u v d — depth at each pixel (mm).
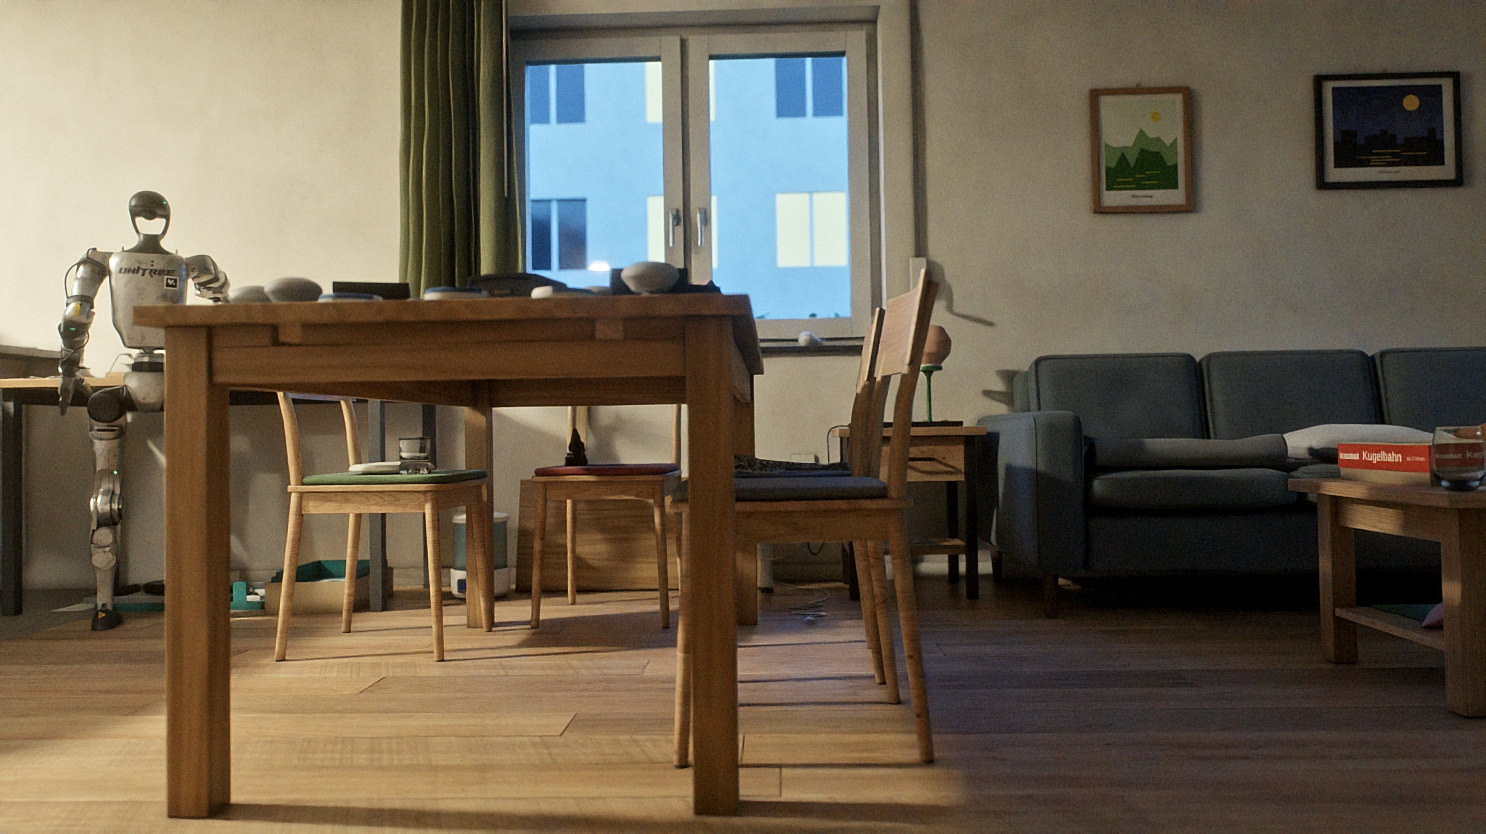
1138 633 2763
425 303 1494
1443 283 3806
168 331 1536
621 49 4057
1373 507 2230
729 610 1500
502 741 1874
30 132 3992
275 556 3922
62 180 3983
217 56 3975
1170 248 3841
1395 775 1616
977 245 3864
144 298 3118
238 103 3968
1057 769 1671
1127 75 3861
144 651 2735
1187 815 1464
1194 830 1410
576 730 1939
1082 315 3846
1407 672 2283
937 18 3889
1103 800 1528
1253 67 3847
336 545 3915
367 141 3948
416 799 1582
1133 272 3843
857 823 1455
